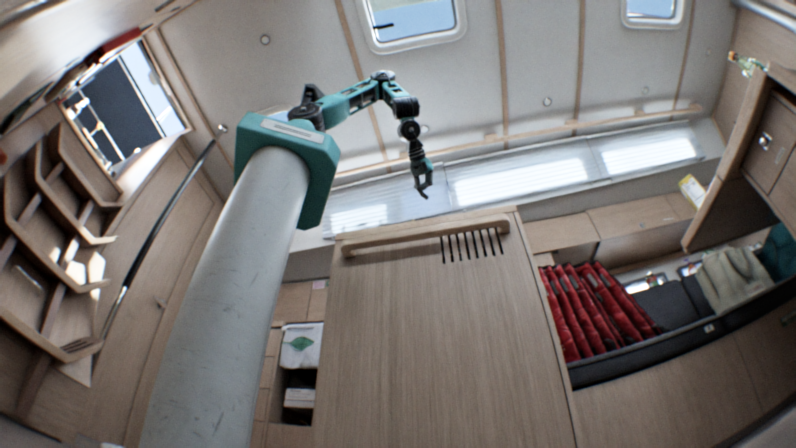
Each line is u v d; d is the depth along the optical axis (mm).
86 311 856
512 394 617
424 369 708
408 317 818
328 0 1418
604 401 717
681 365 693
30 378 421
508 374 652
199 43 1496
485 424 584
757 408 471
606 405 707
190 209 1966
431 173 1070
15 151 687
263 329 476
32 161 722
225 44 1527
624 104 1814
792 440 196
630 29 1444
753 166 546
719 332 693
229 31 1476
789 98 378
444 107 1891
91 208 1138
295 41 1565
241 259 497
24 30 184
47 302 643
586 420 698
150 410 299
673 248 1890
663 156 1799
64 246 881
